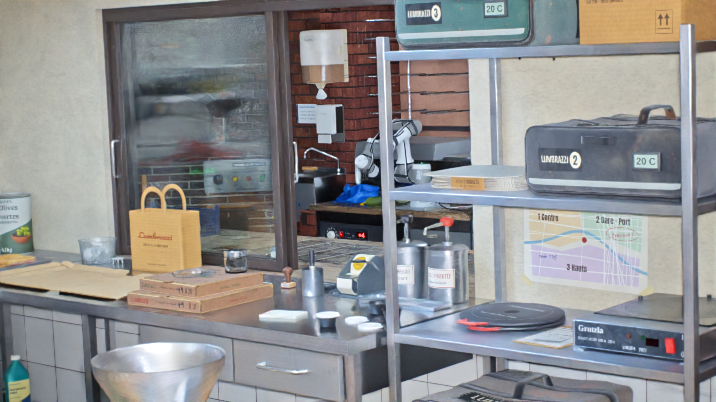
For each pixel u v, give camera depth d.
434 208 6.812
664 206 3.244
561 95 4.050
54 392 5.847
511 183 3.662
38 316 5.864
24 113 5.781
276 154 4.900
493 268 4.278
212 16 5.039
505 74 4.172
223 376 4.112
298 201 7.519
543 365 4.191
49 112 5.668
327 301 4.357
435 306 4.191
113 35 5.415
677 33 3.296
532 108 4.121
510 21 3.494
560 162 3.446
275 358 3.959
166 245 5.022
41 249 5.804
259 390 5.021
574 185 3.432
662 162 3.270
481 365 4.345
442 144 7.166
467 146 7.331
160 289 4.394
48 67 5.640
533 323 3.794
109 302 4.486
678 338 3.360
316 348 3.837
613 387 3.922
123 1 5.290
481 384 4.026
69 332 5.733
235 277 4.399
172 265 5.014
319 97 7.507
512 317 3.855
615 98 3.933
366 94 7.450
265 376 3.994
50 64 5.630
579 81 4.005
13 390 5.499
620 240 3.971
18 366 5.514
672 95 3.815
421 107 7.728
